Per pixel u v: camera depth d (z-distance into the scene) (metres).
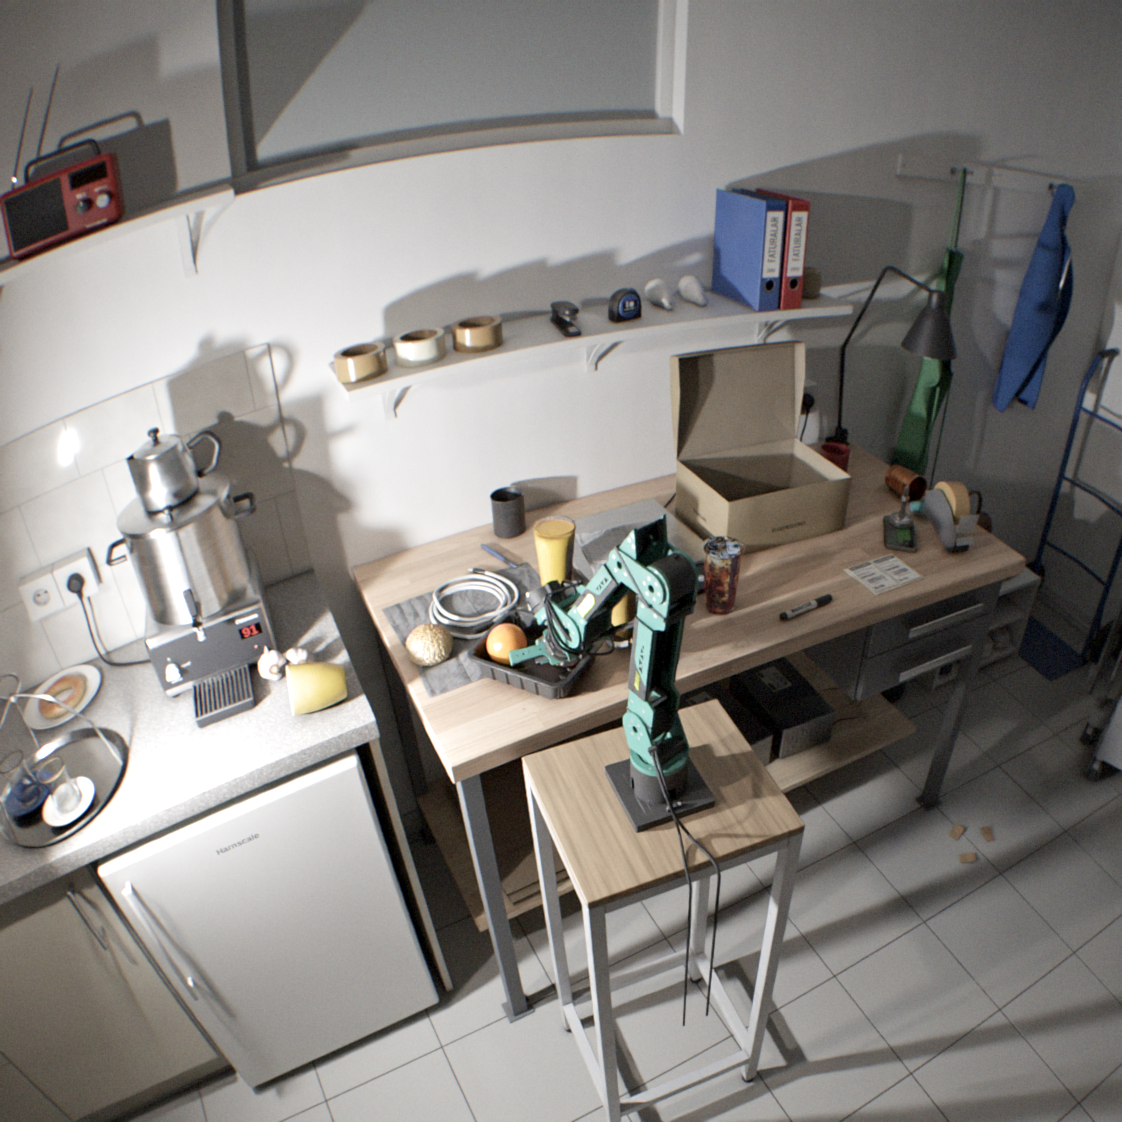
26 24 0.698
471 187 1.425
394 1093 1.941
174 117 1.003
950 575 1.920
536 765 1.444
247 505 1.603
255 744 1.410
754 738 2.389
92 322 1.163
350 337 1.507
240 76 1.060
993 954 2.289
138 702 1.481
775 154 1.697
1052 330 2.368
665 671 1.280
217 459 1.333
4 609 1.371
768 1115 1.963
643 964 2.232
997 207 2.109
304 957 1.705
